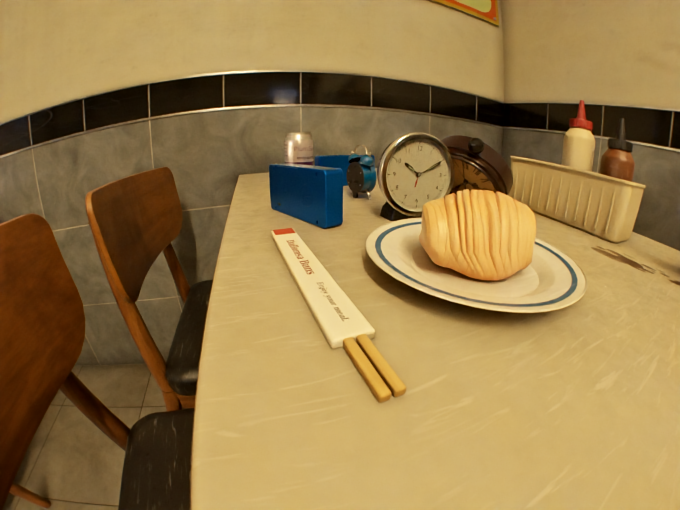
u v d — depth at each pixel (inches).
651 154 19.41
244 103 31.62
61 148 25.33
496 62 38.57
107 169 28.84
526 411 3.65
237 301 7.14
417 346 5.53
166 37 25.32
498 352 5.12
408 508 2.52
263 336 5.86
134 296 15.47
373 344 5.32
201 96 29.65
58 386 8.22
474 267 7.32
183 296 30.22
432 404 4.12
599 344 4.76
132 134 28.49
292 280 8.27
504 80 40.15
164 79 27.19
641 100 18.86
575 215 13.69
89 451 22.75
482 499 2.46
